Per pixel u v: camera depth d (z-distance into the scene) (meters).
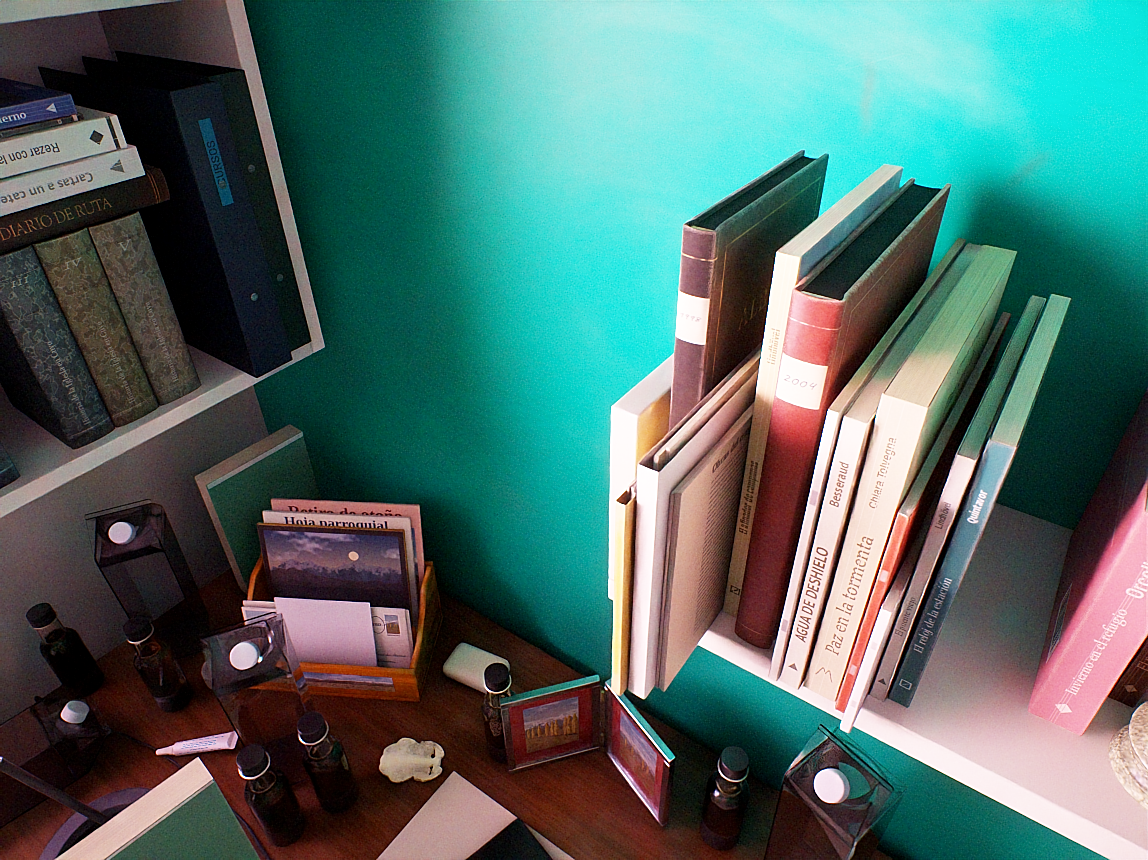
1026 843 0.706
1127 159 0.411
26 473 0.732
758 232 0.384
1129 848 0.356
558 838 0.821
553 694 0.813
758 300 0.419
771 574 0.416
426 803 0.853
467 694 0.972
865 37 0.458
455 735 0.925
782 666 0.431
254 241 0.808
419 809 0.850
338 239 0.886
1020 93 0.425
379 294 0.891
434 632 1.026
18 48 0.816
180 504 1.185
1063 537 0.524
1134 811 0.367
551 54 0.595
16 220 0.654
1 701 1.048
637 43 0.548
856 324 0.349
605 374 0.734
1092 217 0.434
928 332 0.354
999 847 0.730
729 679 0.854
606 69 0.573
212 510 1.020
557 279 0.710
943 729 0.407
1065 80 0.410
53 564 1.047
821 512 0.356
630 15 0.540
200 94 0.709
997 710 0.415
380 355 0.955
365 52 0.713
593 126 0.604
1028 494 0.539
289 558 0.999
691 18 0.515
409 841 0.818
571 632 1.009
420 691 0.964
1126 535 0.340
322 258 0.925
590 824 0.833
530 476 0.890
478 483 0.965
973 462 0.319
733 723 0.892
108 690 0.985
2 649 1.025
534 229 0.696
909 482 0.339
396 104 0.722
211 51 0.773
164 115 0.709
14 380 0.768
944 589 0.364
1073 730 0.402
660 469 0.341
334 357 1.025
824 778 0.625
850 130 0.490
